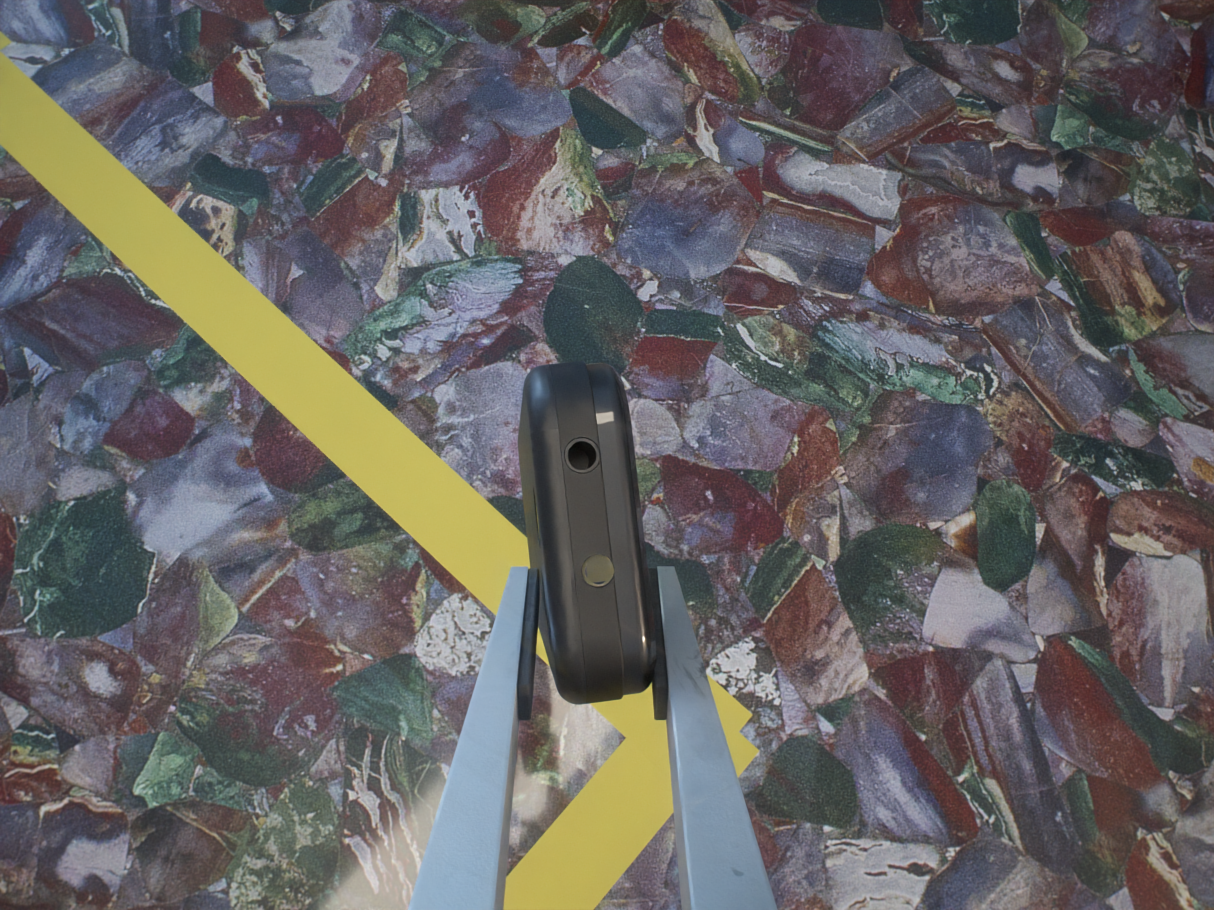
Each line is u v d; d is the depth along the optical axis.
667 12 0.540
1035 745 0.429
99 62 0.500
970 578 0.451
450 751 0.408
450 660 0.420
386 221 0.484
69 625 0.411
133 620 0.414
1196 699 0.441
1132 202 0.526
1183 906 0.412
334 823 0.395
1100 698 0.438
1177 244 0.520
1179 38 0.567
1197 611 0.455
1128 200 0.526
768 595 0.440
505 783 0.138
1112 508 0.468
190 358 0.453
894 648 0.437
